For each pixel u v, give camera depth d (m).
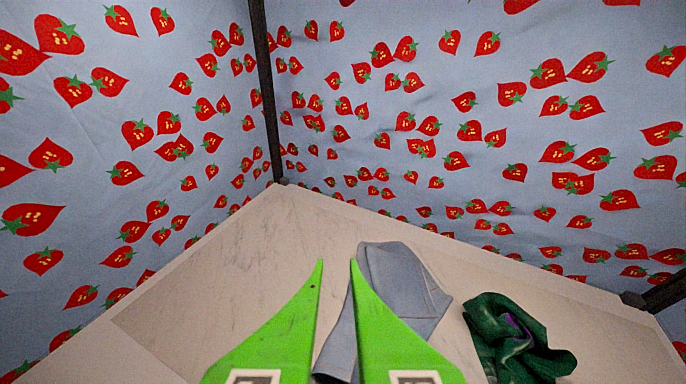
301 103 0.711
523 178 0.555
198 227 0.656
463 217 0.678
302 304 0.120
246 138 0.722
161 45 0.449
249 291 0.552
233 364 0.086
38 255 0.381
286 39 0.626
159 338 0.462
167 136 0.509
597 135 0.458
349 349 0.447
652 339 0.516
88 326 0.473
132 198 0.482
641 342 0.510
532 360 0.428
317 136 0.750
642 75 0.393
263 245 0.666
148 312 0.501
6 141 0.320
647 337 0.519
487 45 0.458
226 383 0.079
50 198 0.374
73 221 0.408
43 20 0.318
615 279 0.586
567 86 0.439
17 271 0.365
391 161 0.683
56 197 0.380
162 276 0.572
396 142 0.645
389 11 0.496
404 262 0.640
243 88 0.656
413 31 0.497
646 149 0.438
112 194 0.449
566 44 0.412
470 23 0.451
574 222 0.558
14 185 0.337
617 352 0.490
